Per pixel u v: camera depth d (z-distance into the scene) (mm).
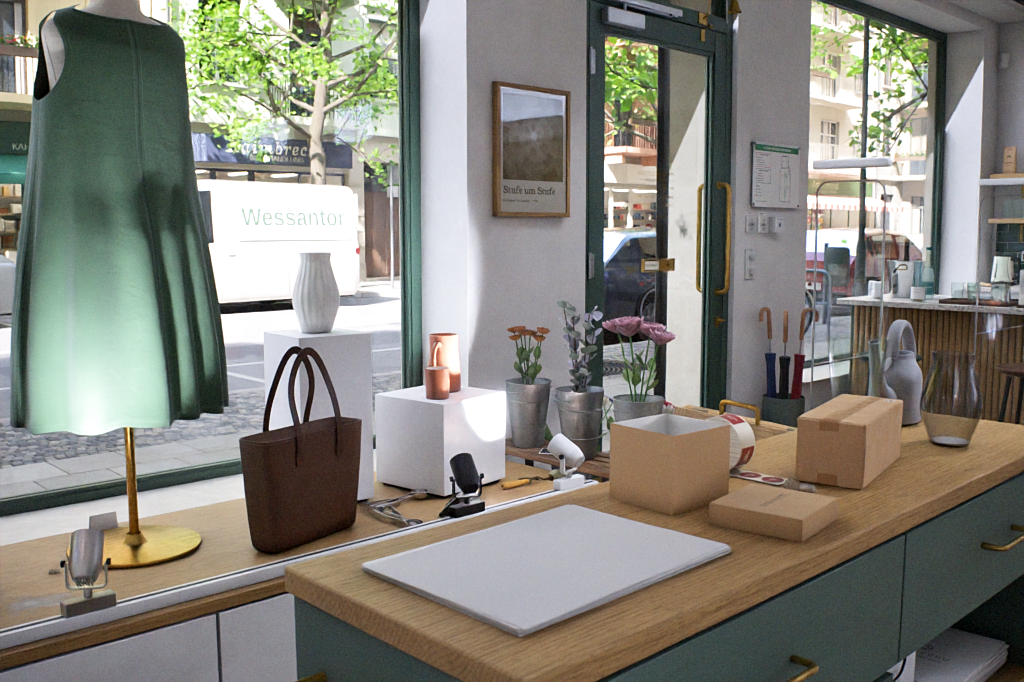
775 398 4973
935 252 7114
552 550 1169
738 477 1544
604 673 912
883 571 1323
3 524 2712
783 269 5126
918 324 5294
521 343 3597
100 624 2018
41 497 2872
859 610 1282
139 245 2305
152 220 2356
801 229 5223
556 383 3984
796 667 1175
